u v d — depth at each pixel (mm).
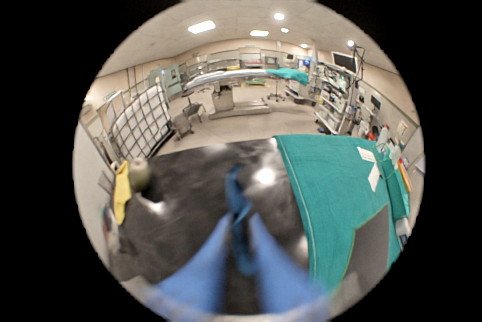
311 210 142
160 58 1112
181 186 176
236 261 105
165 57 1379
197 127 1785
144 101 800
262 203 157
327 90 1132
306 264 88
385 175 125
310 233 120
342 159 195
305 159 200
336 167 184
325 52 1393
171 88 3153
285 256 105
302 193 160
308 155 205
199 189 173
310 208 144
